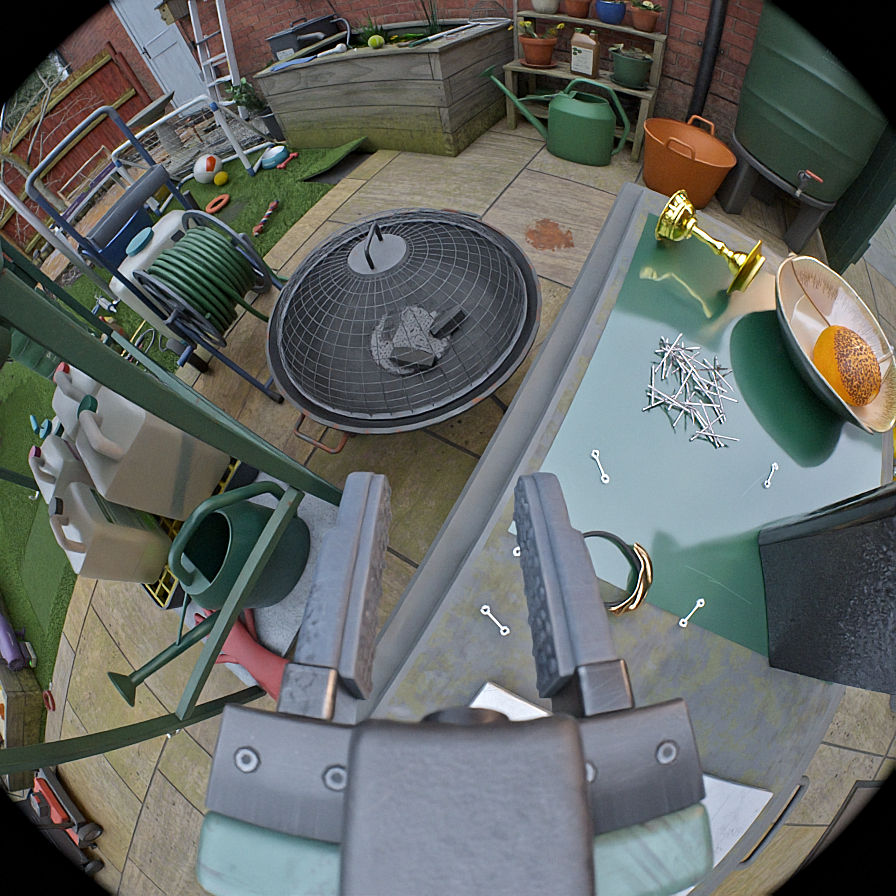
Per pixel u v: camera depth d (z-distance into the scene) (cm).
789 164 67.1
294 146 164.1
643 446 32.5
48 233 91.8
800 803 41.6
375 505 9.4
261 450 40.8
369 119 131.1
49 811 44.9
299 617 72.4
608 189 119.6
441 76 97.8
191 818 66.5
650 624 27.6
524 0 88.3
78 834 46.4
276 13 119.3
